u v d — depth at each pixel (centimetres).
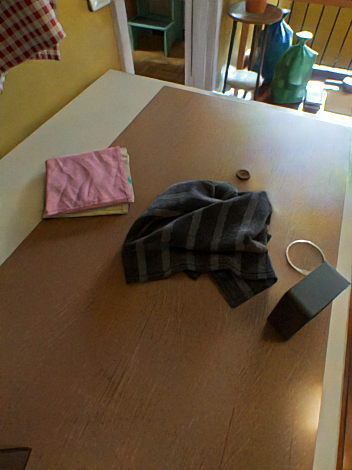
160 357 35.4
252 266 42.1
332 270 32.1
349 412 98.2
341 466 89.8
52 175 51.8
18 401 32.5
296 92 202.6
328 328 37.6
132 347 36.1
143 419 31.6
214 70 170.0
